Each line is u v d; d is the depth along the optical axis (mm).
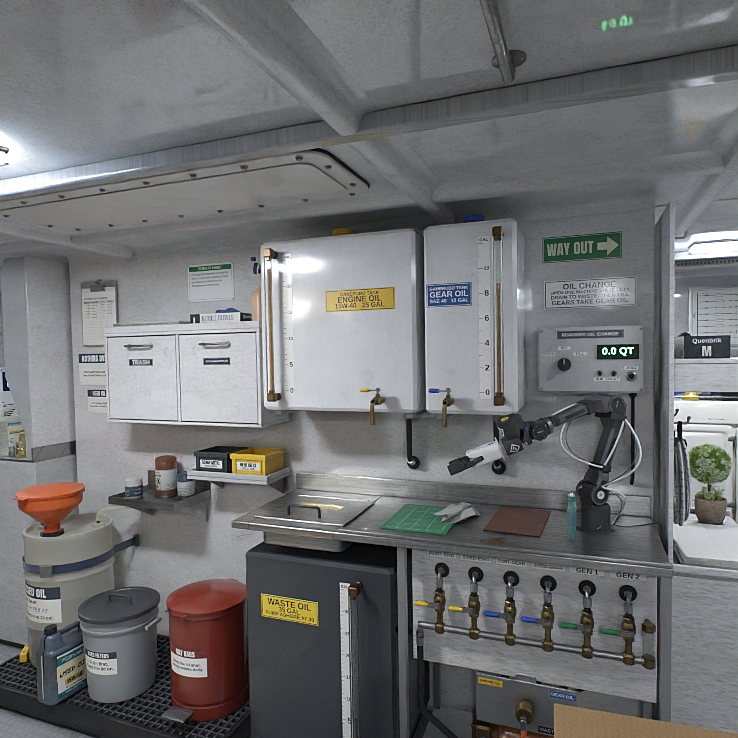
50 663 2133
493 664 1709
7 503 2717
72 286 2796
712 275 3654
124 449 2720
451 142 1363
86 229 2151
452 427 2130
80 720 2110
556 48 944
